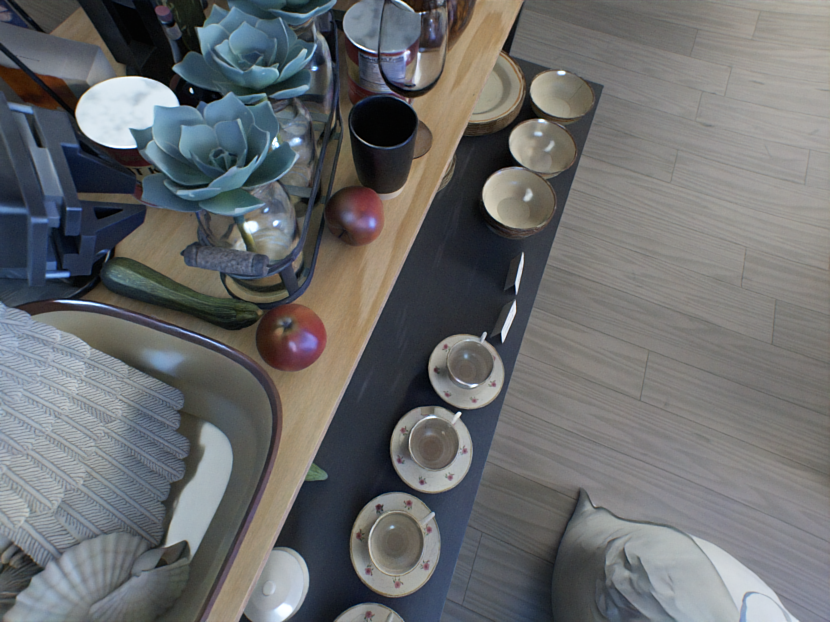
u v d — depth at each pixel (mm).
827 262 1848
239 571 443
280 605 692
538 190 1059
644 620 879
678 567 896
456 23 664
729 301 1755
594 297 1725
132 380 436
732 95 2179
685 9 2390
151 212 588
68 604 390
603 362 1626
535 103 1160
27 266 344
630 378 1609
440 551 802
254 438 458
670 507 1454
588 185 1930
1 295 521
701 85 2195
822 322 1744
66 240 352
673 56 2261
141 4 547
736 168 2012
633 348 1654
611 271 1774
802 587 1408
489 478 1448
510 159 1122
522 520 1408
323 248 584
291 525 802
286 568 710
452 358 912
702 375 1632
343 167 636
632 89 2163
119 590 387
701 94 2173
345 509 817
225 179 357
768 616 855
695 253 1830
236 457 466
